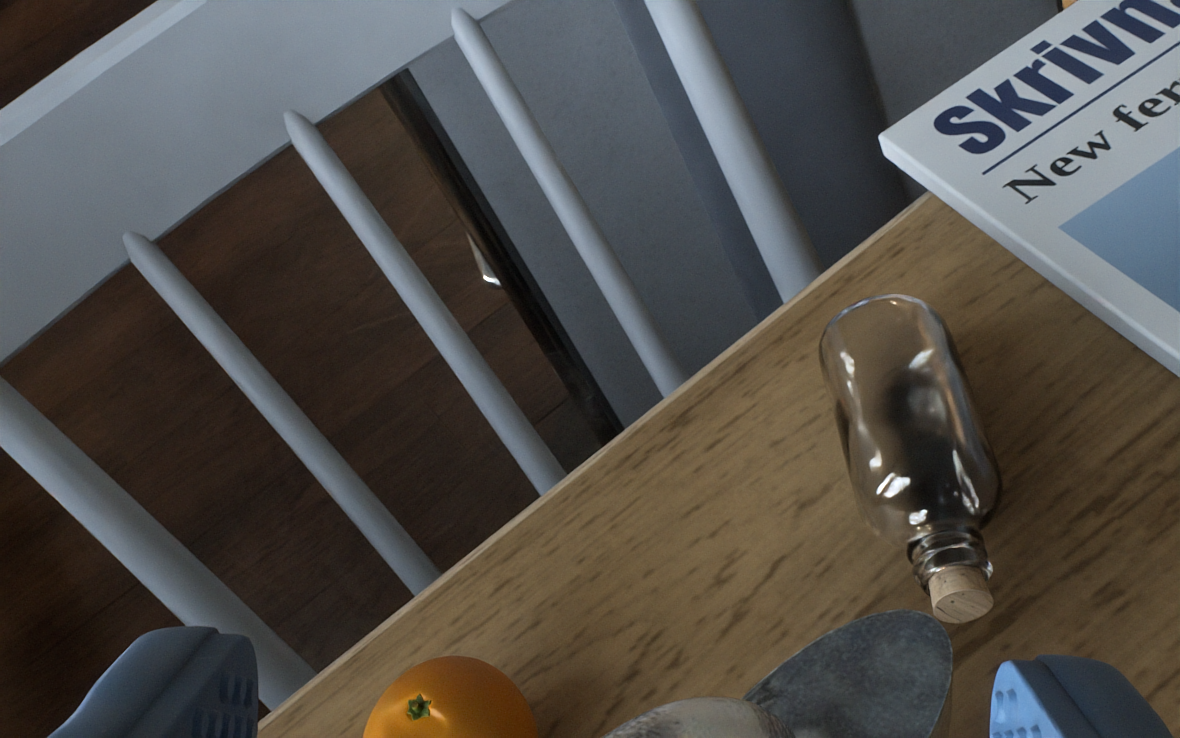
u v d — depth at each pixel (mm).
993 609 404
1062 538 410
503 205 846
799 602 428
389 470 1619
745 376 491
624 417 987
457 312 1747
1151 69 495
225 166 616
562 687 440
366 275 1862
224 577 1610
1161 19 508
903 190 914
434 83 783
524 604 466
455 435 1614
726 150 667
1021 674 144
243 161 619
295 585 1562
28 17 2719
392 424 1665
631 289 692
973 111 515
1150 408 426
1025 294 469
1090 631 390
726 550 449
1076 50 515
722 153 670
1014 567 409
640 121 834
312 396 1750
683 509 465
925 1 834
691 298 933
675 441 485
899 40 846
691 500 466
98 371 1945
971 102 518
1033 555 410
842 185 883
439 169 934
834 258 920
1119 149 478
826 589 427
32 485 1841
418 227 1885
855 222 905
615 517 474
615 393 970
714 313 947
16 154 569
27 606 1701
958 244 493
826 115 846
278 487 1670
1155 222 454
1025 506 420
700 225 895
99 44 579
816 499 448
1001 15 854
